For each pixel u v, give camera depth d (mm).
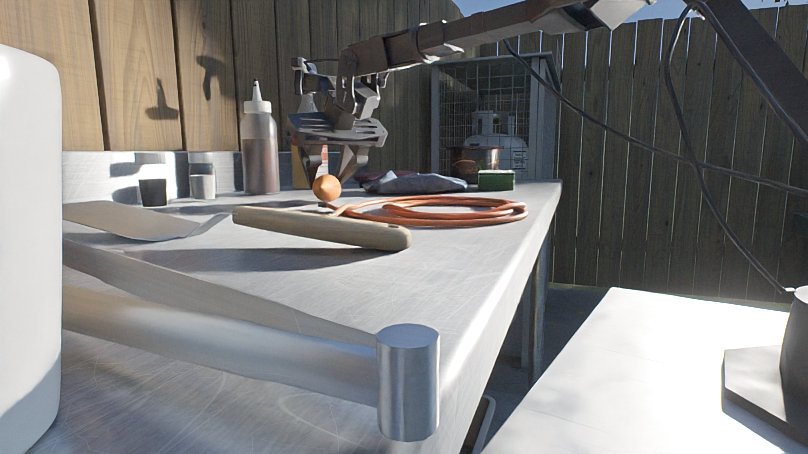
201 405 130
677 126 2843
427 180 806
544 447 302
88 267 254
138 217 437
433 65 1989
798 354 342
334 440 114
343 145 713
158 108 759
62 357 162
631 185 2986
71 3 622
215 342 133
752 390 355
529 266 393
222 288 167
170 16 772
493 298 229
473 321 195
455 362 159
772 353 420
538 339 1275
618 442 307
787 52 2596
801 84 329
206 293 178
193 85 825
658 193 2936
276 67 1047
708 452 296
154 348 147
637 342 468
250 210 371
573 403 355
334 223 343
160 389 140
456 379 154
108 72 676
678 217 2915
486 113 1950
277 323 153
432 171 2062
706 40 2725
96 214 427
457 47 519
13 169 97
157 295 203
